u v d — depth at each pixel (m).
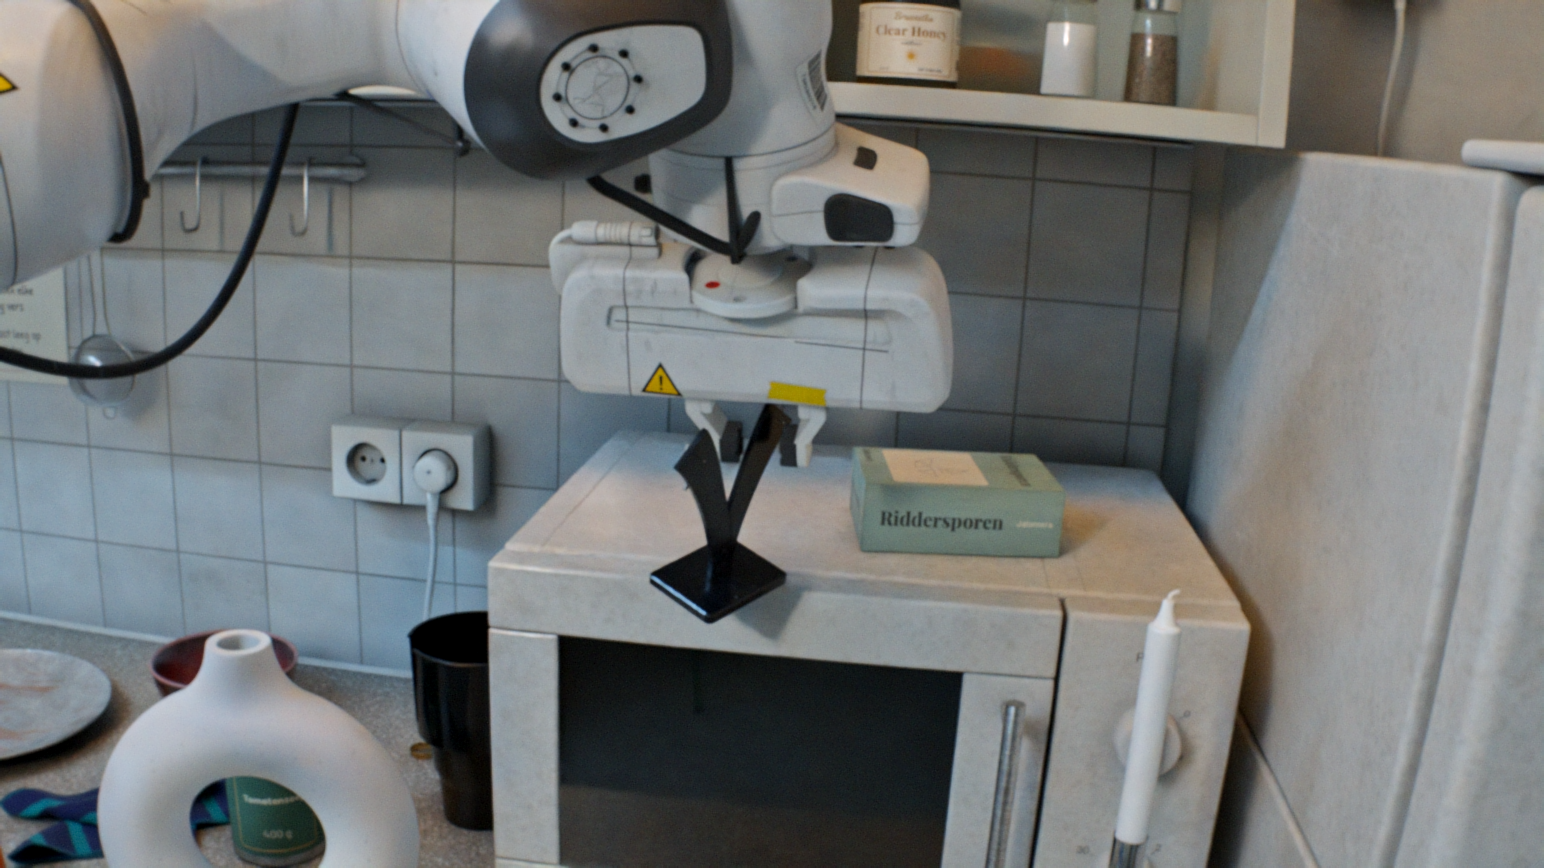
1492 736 0.490
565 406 1.172
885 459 0.890
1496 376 0.496
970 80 1.059
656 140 0.530
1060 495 0.835
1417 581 0.566
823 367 0.655
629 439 1.094
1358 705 0.626
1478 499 0.506
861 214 0.588
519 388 1.173
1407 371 0.599
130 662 1.221
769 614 0.777
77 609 1.284
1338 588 0.677
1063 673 0.766
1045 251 1.094
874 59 0.879
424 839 0.966
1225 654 0.751
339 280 1.169
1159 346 1.101
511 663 0.803
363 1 0.563
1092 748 0.774
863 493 0.842
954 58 0.885
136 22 0.471
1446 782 0.507
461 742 0.946
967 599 0.771
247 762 0.746
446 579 1.224
